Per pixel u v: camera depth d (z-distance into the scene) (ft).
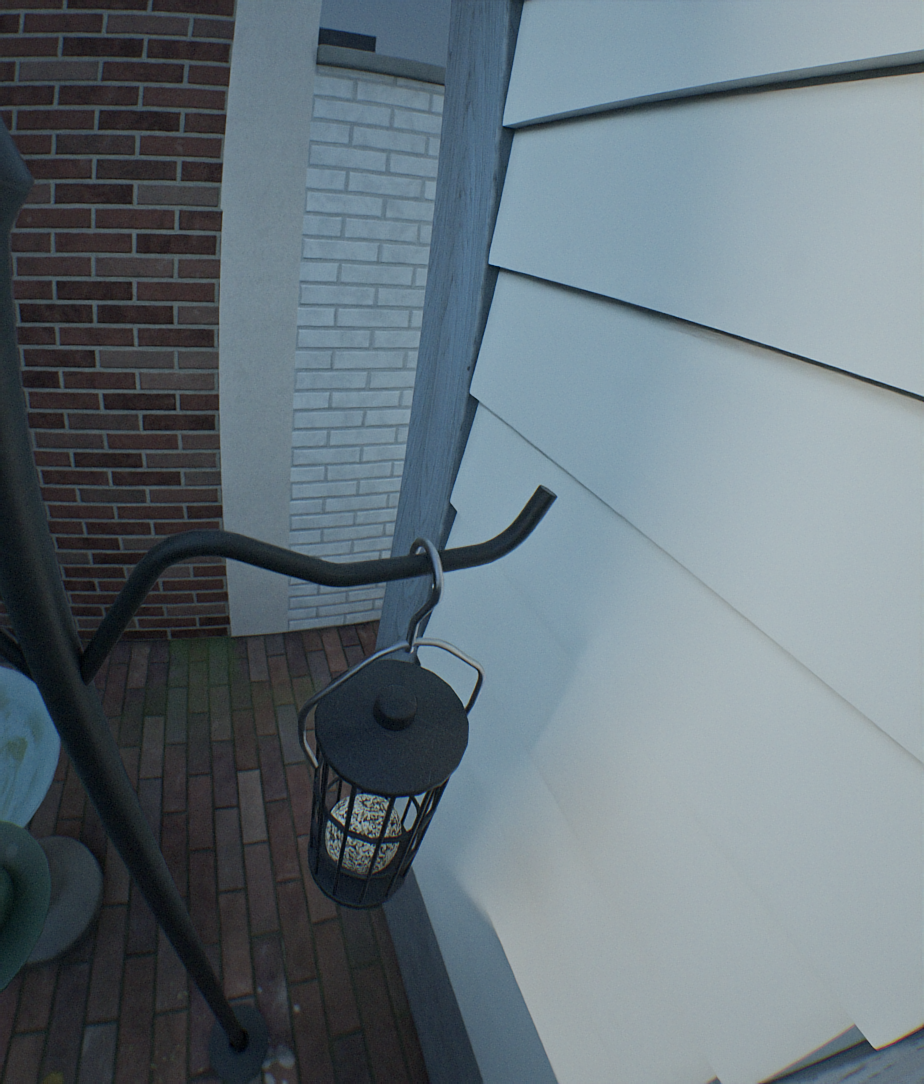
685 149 0.875
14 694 2.103
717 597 0.765
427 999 1.604
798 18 0.569
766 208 0.694
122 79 3.339
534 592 1.303
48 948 1.776
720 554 0.740
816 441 0.610
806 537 0.593
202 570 4.700
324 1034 1.653
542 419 1.344
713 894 0.580
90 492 4.155
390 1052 1.579
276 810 3.118
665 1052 0.538
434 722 0.699
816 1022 0.358
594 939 0.798
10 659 0.477
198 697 4.162
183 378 4.127
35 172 3.338
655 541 0.897
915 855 0.338
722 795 0.613
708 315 0.807
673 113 0.905
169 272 3.861
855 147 0.536
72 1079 1.285
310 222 4.068
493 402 1.605
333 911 2.369
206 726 3.846
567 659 1.172
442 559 0.611
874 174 0.510
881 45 0.453
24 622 0.446
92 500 4.180
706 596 0.789
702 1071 0.469
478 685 0.744
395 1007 1.805
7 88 3.089
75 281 3.658
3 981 0.544
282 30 3.560
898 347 0.472
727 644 0.714
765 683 0.620
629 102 1.006
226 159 3.743
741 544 0.704
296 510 4.788
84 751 0.523
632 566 0.992
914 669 0.396
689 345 0.896
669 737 0.761
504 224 1.566
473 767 1.504
